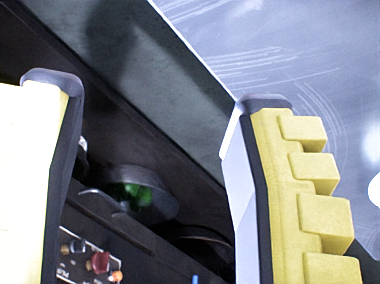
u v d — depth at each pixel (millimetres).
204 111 2106
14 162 131
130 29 1781
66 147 137
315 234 133
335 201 138
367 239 688
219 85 1989
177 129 2195
